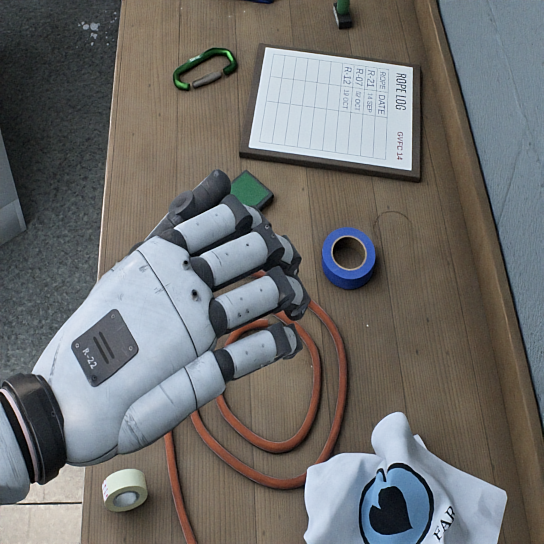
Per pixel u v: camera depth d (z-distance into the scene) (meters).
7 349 2.132
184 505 0.982
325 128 1.303
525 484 0.978
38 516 1.891
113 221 1.213
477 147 1.214
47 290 2.235
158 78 1.378
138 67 1.393
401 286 1.158
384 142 1.289
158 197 1.238
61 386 0.533
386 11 1.485
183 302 0.552
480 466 1.013
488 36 1.136
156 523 0.969
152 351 0.542
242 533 0.965
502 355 1.061
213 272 0.573
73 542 1.861
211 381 0.545
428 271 1.173
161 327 0.547
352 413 1.052
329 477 0.962
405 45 1.435
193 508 0.980
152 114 1.332
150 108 1.339
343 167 1.263
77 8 2.887
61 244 2.320
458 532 0.937
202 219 0.600
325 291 1.152
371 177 1.266
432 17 1.369
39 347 2.138
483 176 1.190
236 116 1.332
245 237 0.603
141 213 1.221
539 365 0.984
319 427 1.041
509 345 1.032
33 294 2.227
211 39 1.433
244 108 1.342
